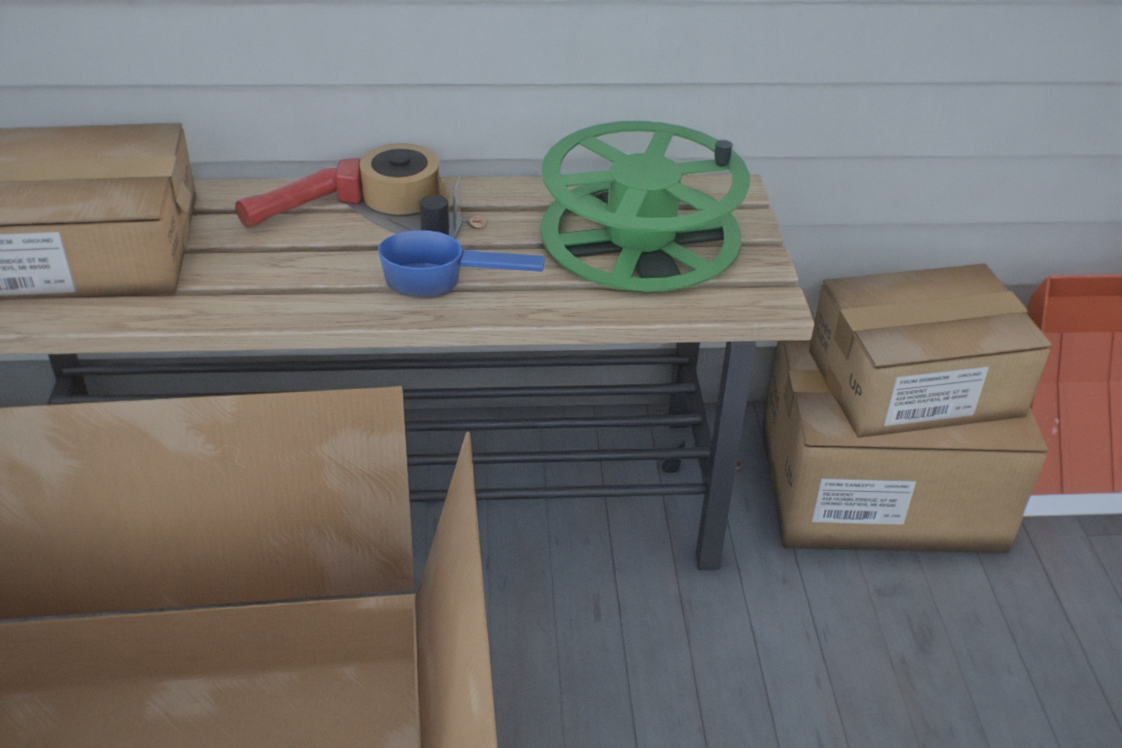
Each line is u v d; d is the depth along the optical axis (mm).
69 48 1581
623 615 1694
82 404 1361
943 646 1669
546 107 1682
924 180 1796
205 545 1456
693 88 1681
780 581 1749
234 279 1508
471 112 1679
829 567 1772
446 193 1580
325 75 1624
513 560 1764
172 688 1576
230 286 1498
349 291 1511
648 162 1555
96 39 1577
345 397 1395
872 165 1777
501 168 1740
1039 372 1666
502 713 1567
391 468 1442
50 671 1530
